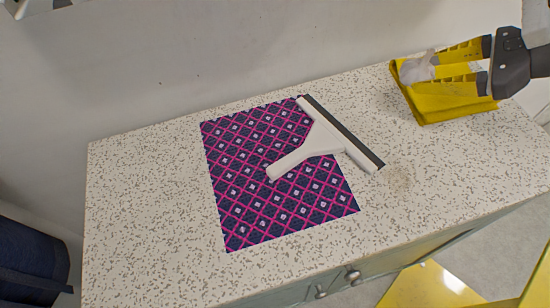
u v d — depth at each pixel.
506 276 1.176
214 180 0.547
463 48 0.449
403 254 0.772
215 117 0.631
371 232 0.477
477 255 1.228
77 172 0.722
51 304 0.701
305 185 0.528
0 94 0.495
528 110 1.226
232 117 0.624
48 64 0.479
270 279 0.451
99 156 0.600
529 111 1.238
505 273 1.182
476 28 0.709
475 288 1.164
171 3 0.458
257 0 0.495
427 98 0.591
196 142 0.600
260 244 0.481
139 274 0.470
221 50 0.556
